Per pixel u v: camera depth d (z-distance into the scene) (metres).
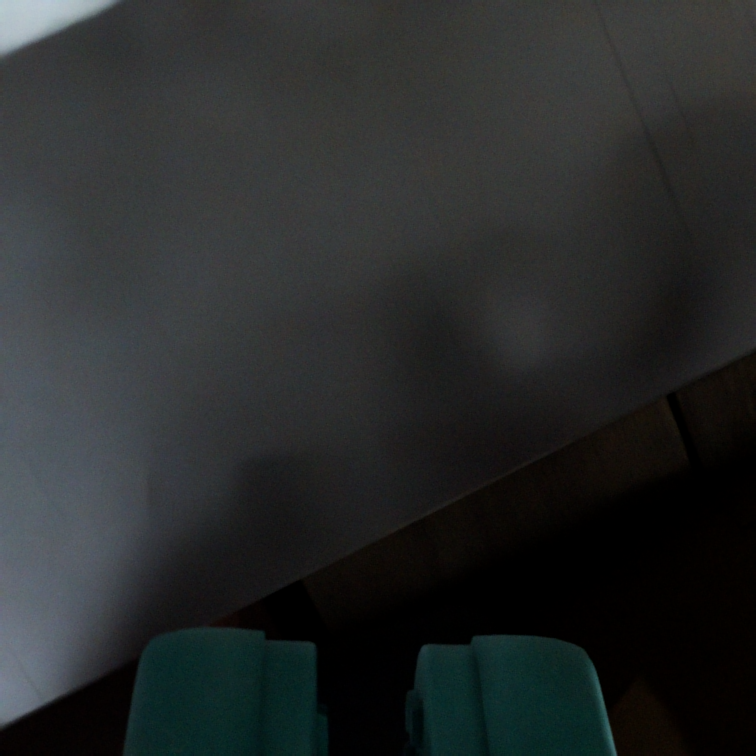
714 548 0.751
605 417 0.353
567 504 0.780
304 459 0.335
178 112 0.302
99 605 0.332
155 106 0.301
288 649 0.102
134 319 0.314
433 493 0.347
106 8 0.291
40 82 0.292
